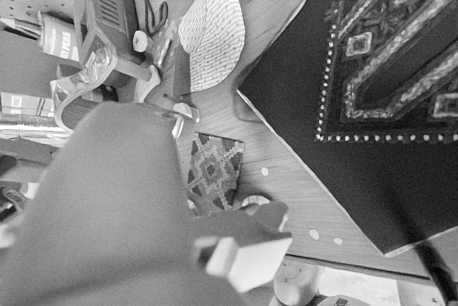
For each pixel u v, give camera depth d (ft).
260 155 0.619
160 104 1.010
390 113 0.395
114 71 1.105
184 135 0.538
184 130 0.523
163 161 0.182
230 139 0.695
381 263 0.425
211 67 0.726
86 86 0.804
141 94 0.986
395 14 0.385
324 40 0.473
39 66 1.501
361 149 0.430
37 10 1.359
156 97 1.034
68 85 0.824
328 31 0.467
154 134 0.210
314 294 1.228
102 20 0.945
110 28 0.967
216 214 0.260
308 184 0.523
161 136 0.216
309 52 0.497
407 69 0.377
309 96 0.501
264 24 0.596
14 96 1.389
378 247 0.417
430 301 0.906
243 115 0.659
